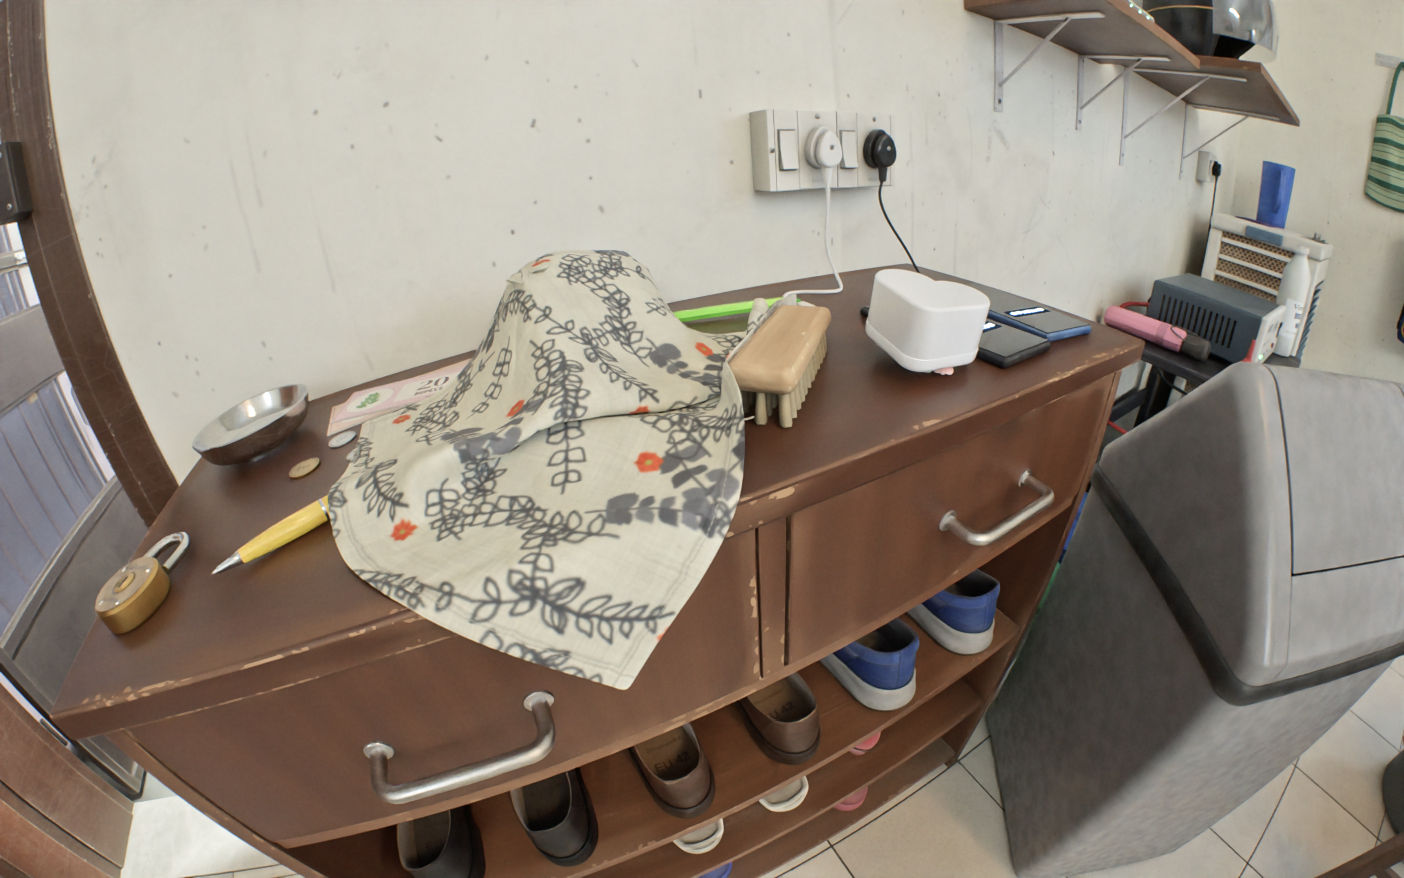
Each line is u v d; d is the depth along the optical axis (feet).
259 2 0.756
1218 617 1.102
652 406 0.987
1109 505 1.782
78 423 2.696
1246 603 0.992
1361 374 3.073
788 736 1.530
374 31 0.969
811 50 1.544
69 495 2.424
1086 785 1.645
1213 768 1.209
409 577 0.659
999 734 2.691
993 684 2.236
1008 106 2.028
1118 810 1.415
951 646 1.937
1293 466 0.966
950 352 1.054
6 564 1.514
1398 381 2.656
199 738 0.545
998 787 2.561
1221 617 1.088
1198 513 1.251
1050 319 1.361
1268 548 0.959
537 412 0.866
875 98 1.737
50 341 2.317
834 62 1.600
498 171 1.330
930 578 1.295
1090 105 2.277
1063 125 2.247
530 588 0.666
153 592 0.567
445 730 0.784
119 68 0.602
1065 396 1.240
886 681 1.702
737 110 1.553
